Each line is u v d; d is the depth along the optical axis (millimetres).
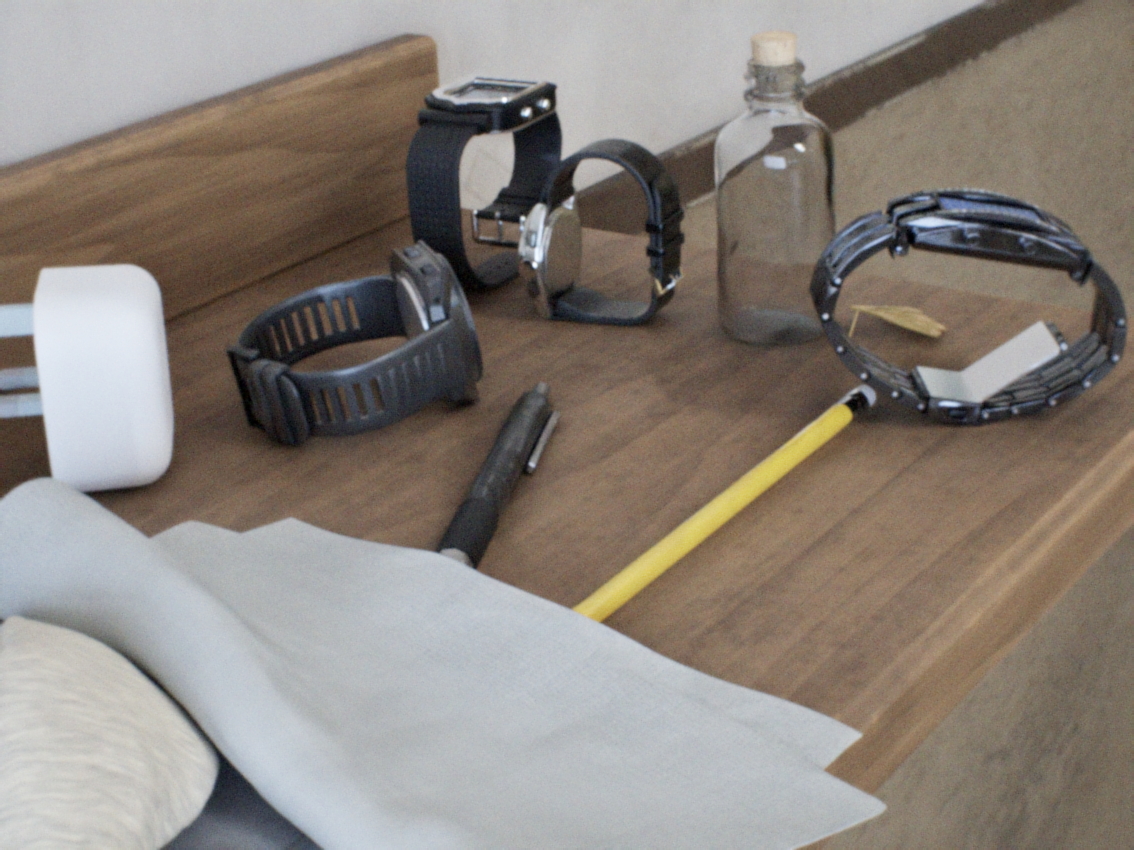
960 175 1350
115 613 481
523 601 516
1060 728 1737
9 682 417
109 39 723
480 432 640
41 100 703
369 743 459
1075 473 594
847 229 623
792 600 531
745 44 1088
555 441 631
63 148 703
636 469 610
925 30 1260
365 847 421
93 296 590
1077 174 1526
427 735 470
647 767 457
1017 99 1405
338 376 617
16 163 688
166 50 746
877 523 570
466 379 642
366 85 807
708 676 494
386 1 842
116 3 722
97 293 592
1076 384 622
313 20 808
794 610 526
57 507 511
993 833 1647
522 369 688
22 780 394
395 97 823
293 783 435
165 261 735
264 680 456
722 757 459
